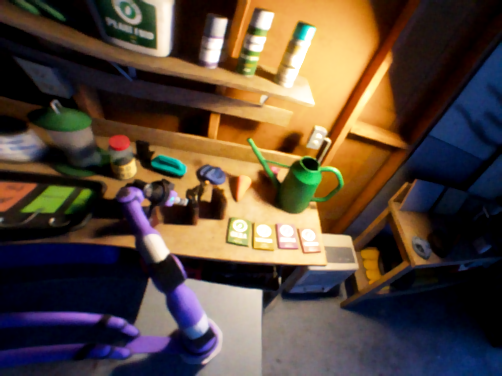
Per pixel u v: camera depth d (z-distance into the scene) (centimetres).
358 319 175.7
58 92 70.8
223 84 66.7
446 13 84.4
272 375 124.6
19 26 47.0
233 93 100.8
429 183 136.2
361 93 104.7
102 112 89.3
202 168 100.8
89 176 74.9
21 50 64.1
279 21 80.7
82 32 53.3
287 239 97.7
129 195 42.9
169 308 40.2
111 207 72.0
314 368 137.3
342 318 171.4
